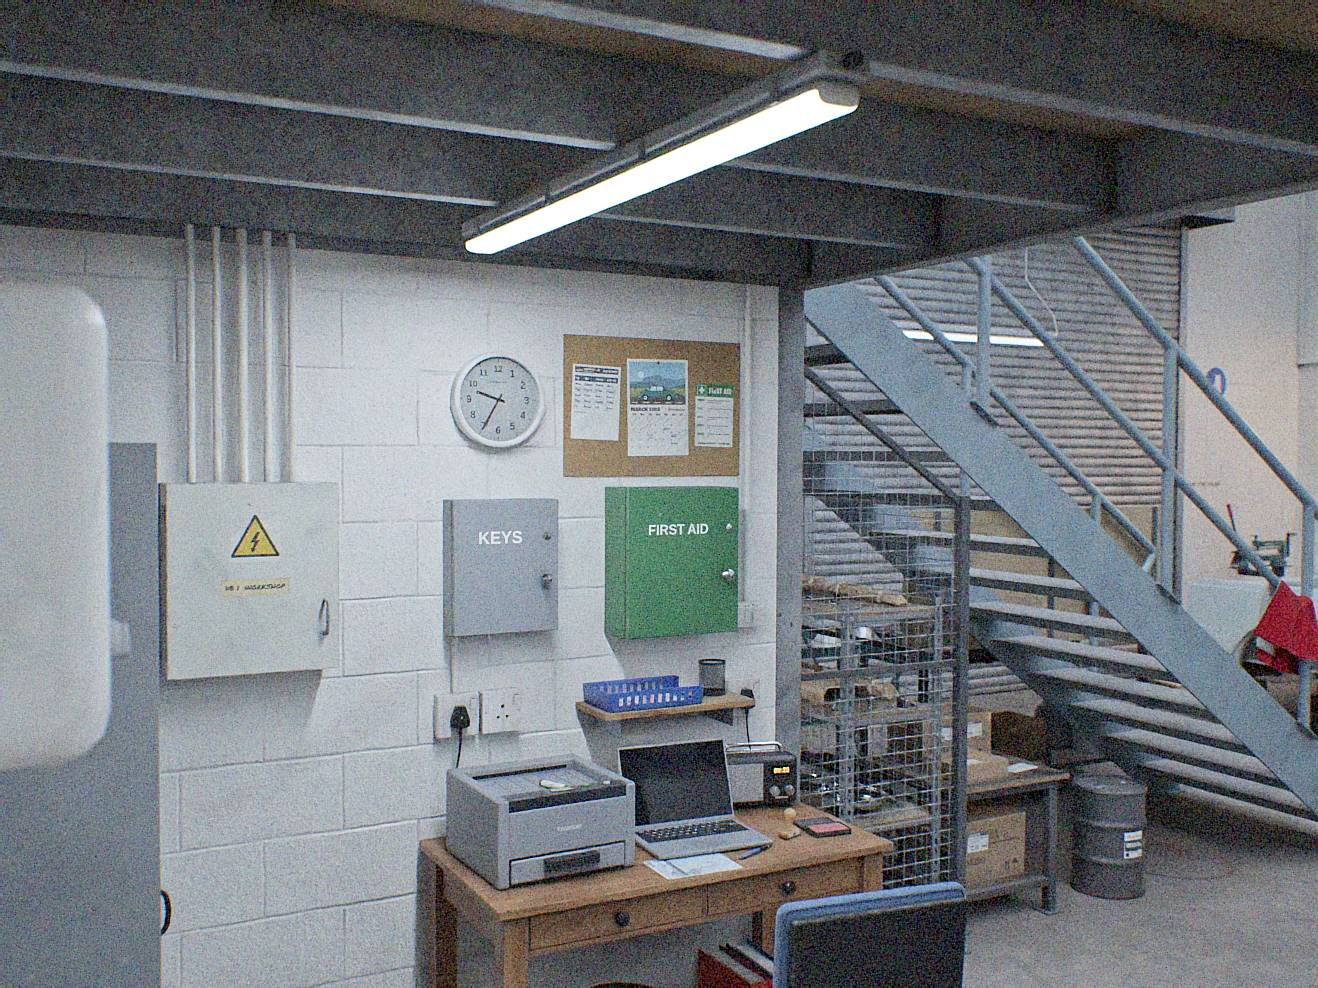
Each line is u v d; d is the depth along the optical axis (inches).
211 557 116.64
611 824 122.22
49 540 43.09
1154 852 222.34
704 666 148.32
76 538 43.63
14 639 42.68
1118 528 257.28
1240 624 310.28
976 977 168.75
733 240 148.04
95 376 44.20
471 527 130.28
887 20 70.09
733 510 142.45
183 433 120.16
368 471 128.74
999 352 367.45
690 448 146.23
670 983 147.57
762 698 152.32
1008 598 243.70
